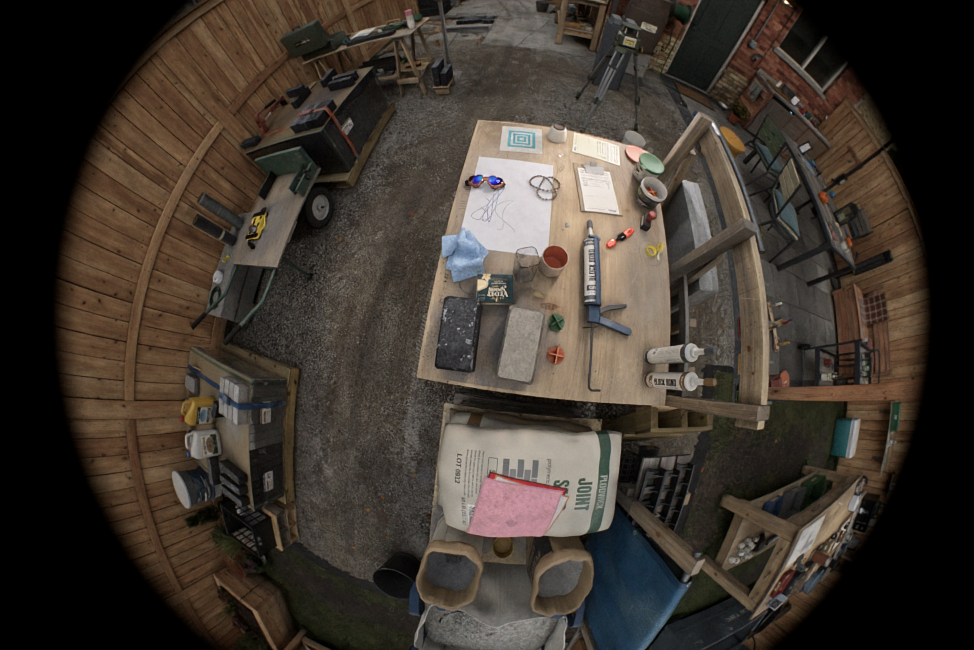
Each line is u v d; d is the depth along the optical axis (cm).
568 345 75.6
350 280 162.9
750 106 174.8
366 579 115.8
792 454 120.3
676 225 105.8
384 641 95.1
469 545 61.1
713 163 62.2
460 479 65.8
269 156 115.7
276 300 162.2
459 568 68.2
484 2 302.8
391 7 200.8
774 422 130.6
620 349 74.9
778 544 49.7
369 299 159.7
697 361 146.5
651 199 78.1
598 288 73.3
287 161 124.2
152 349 77.5
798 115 118.0
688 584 34.2
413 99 204.5
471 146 92.1
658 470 85.9
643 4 112.6
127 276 52.7
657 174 78.9
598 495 63.4
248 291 151.6
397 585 104.6
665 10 107.8
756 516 80.3
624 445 138.0
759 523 74.5
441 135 188.6
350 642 89.9
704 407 57.3
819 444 115.7
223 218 119.6
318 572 113.9
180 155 70.9
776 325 133.2
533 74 211.1
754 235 50.0
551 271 74.1
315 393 147.6
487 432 72.2
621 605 51.2
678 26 137.2
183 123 60.3
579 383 73.2
